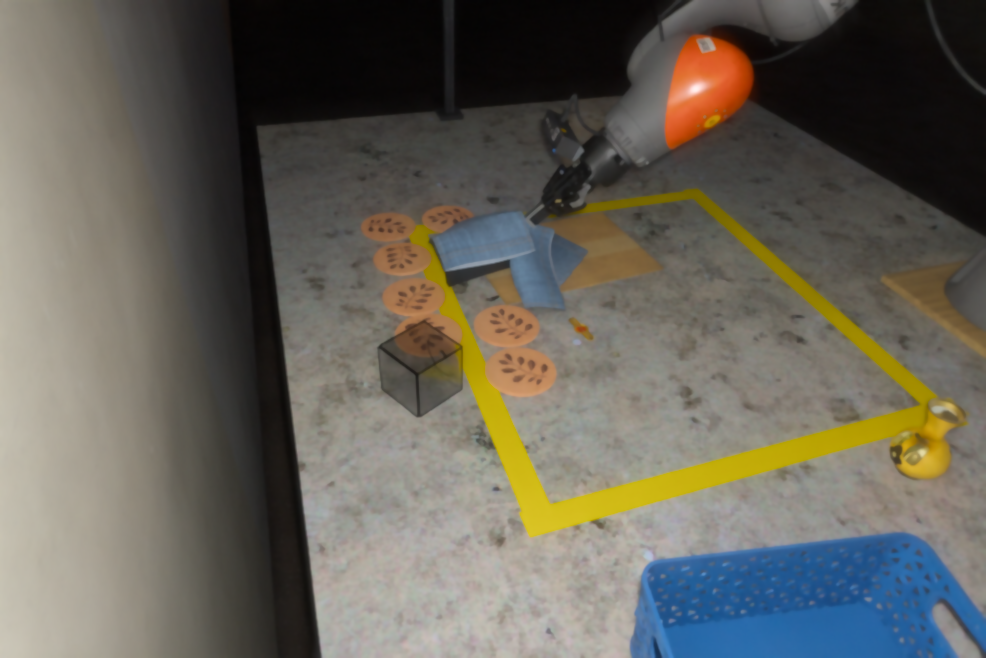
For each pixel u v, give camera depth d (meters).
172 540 0.722
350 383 0.907
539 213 1.045
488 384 0.914
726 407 0.894
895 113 4.204
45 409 0.450
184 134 1.401
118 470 0.582
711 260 1.185
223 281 1.646
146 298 0.799
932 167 3.573
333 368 0.930
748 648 0.632
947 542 0.739
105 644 0.483
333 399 0.882
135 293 0.750
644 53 0.954
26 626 0.373
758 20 0.893
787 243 1.240
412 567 0.694
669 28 0.948
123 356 0.659
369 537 0.720
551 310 1.053
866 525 0.753
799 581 0.631
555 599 0.671
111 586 0.515
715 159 1.527
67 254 0.548
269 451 1.889
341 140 1.543
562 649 0.632
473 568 0.695
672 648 0.629
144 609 0.586
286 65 4.557
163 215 1.003
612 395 0.905
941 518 0.764
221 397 1.270
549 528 0.736
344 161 1.455
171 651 0.646
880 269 1.179
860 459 0.830
